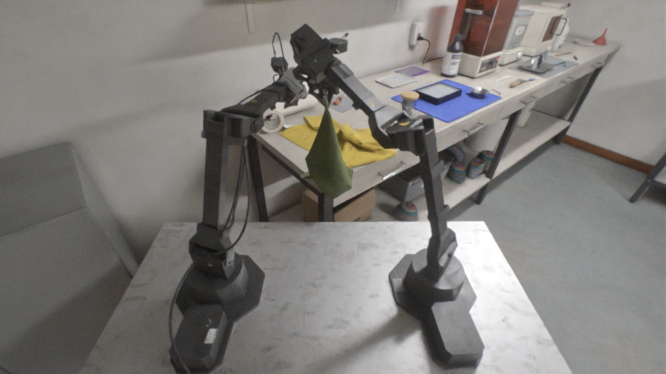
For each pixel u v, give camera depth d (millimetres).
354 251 879
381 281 802
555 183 2487
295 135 1180
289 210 1819
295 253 869
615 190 2429
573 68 1950
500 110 1611
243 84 1313
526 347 676
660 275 1797
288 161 1063
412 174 1783
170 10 1024
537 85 1689
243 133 623
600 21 2495
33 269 754
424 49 1961
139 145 1171
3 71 853
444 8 1887
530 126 2749
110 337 675
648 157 2578
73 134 1024
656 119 2456
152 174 1257
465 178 2108
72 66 938
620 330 1531
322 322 712
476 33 2246
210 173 638
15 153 955
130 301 744
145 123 1146
